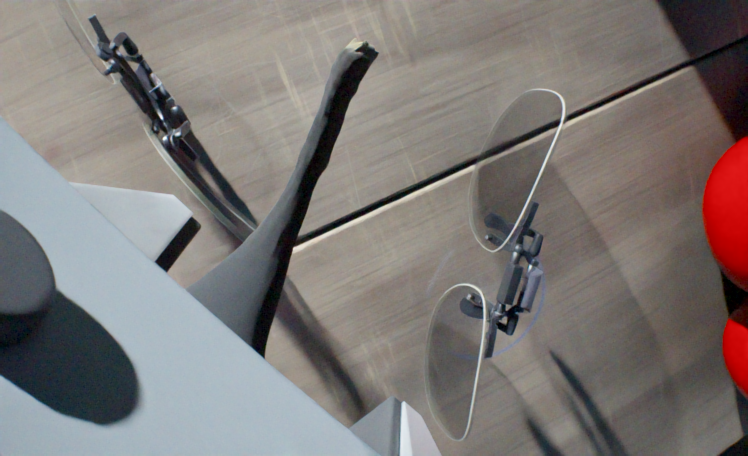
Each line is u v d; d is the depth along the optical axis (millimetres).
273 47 227
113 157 219
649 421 322
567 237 280
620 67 269
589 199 279
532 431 299
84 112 213
